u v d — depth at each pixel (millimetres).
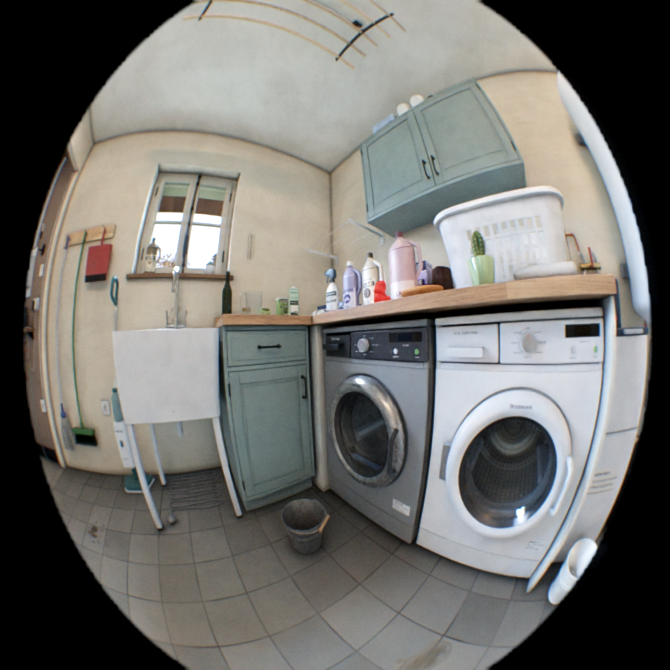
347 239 1758
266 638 200
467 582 326
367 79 826
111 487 446
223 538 604
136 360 514
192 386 687
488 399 450
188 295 1113
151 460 837
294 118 1176
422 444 616
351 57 645
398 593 394
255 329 893
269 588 418
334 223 1904
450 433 553
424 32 323
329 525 797
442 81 682
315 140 1456
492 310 565
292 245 1656
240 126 1115
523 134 450
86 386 499
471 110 508
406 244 765
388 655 148
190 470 1036
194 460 1070
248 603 324
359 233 1633
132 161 607
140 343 528
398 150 923
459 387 538
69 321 374
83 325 498
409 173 891
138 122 449
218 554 504
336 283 1899
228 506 831
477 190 703
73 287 389
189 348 680
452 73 573
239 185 1312
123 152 498
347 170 1717
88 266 468
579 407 207
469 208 508
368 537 706
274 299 1552
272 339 947
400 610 319
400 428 664
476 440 460
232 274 1326
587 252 318
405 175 913
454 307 520
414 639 184
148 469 804
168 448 948
